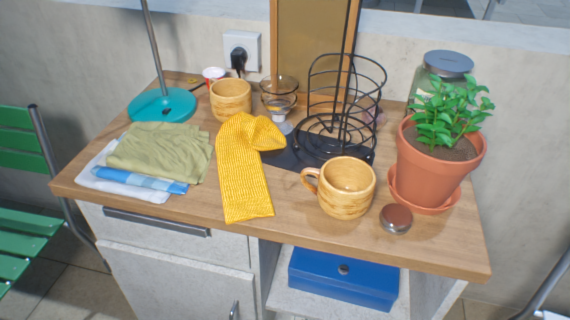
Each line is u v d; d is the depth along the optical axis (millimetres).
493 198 987
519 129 838
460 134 538
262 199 604
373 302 821
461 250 539
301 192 624
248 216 571
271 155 692
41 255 1432
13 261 915
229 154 687
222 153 691
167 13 857
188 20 856
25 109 833
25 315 1250
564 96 764
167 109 762
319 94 814
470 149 554
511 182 939
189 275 755
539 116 806
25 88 1141
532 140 848
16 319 1239
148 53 944
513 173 920
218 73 851
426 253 535
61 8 916
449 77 658
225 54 847
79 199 639
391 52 791
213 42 878
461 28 803
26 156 907
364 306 843
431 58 688
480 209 1024
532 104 792
